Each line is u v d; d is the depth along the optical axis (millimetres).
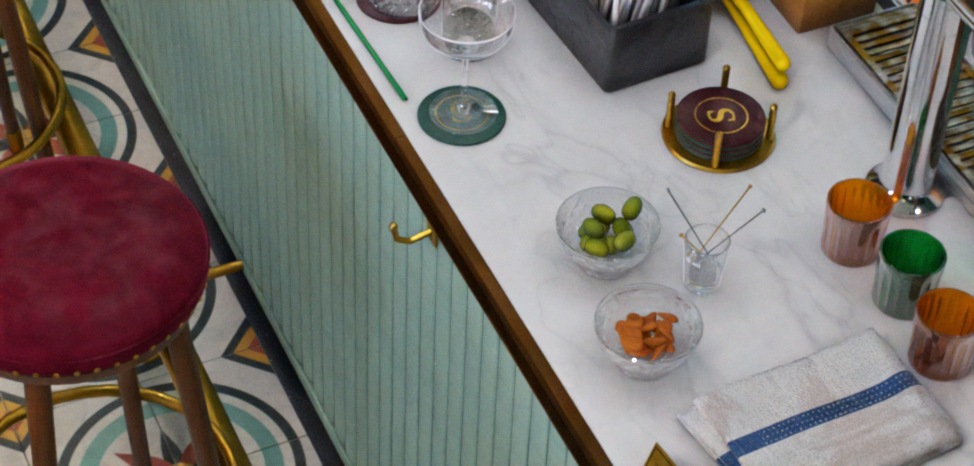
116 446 3430
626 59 2436
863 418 2121
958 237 2324
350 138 2796
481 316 2514
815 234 2320
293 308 3319
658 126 2427
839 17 2554
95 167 2768
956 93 2438
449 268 2572
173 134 3742
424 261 2648
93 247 2672
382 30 2523
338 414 3244
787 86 2481
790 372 2155
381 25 2529
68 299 2610
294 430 3465
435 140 2398
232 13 3165
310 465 3418
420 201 2375
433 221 2352
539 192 2348
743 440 2094
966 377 2189
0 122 3929
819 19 2542
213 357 3564
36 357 2576
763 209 2191
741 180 2372
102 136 3913
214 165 3542
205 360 3559
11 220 2697
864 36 2500
